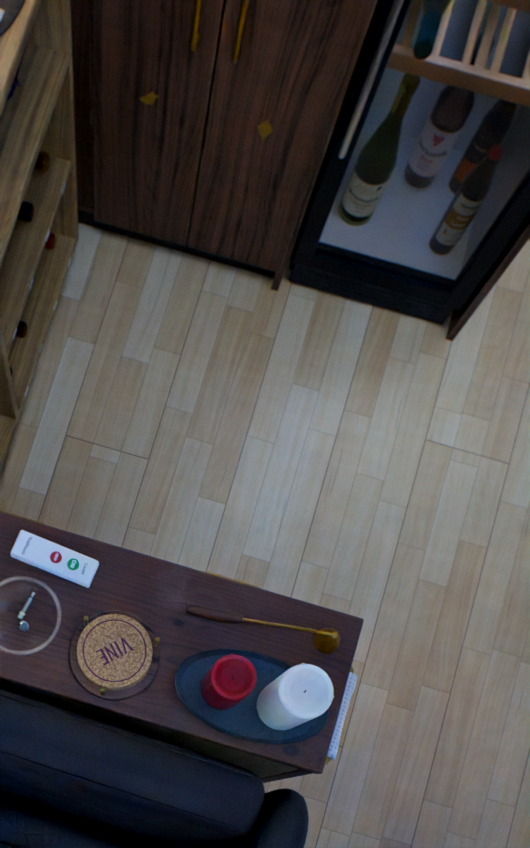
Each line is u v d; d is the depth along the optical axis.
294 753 0.922
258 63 1.251
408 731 1.652
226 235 1.618
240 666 0.853
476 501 1.709
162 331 1.747
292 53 1.220
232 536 1.696
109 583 0.943
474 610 1.682
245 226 1.580
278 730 0.920
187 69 1.295
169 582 0.943
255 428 1.723
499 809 1.636
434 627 1.677
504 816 1.634
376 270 1.631
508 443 1.724
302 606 0.941
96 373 1.735
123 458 1.713
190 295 1.756
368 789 1.638
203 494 1.706
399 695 1.661
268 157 1.411
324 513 1.703
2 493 1.703
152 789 0.881
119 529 1.696
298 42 1.201
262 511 1.703
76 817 1.224
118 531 1.695
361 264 1.632
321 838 1.627
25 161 1.243
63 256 1.665
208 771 0.885
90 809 1.065
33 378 1.732
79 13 1.279
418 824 1.631
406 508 1.706
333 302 1.757
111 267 1.762
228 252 1.662
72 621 0.937
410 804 1.636
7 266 1.449
